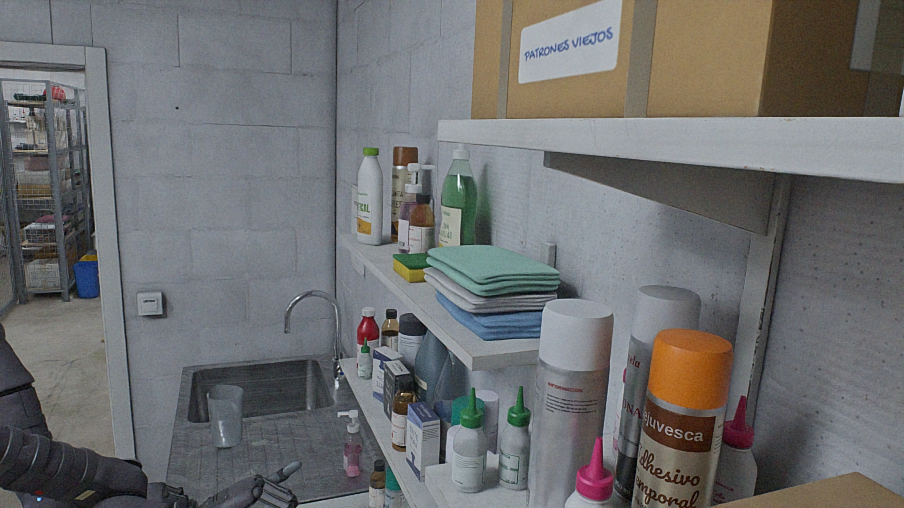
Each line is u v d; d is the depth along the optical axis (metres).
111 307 2.198
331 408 1.989
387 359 1.193
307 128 2.340
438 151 1.261
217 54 2.166
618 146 0.278
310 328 2.516
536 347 0.696
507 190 0.960
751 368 0.503
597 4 0.310
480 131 0.426
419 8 1.348
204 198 2.252
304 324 2.502
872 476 0.419
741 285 0.526
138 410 2.322
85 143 7.127
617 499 0.537
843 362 0.439
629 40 0.284
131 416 2.306
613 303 0.706
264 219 2.352
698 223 0.574
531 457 0.473
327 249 2.473
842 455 0.441
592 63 0.316
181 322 2.316
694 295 0.502
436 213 1.285
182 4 2.089
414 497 0.912
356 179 2.038
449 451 0.790
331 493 1.520
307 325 2.508
